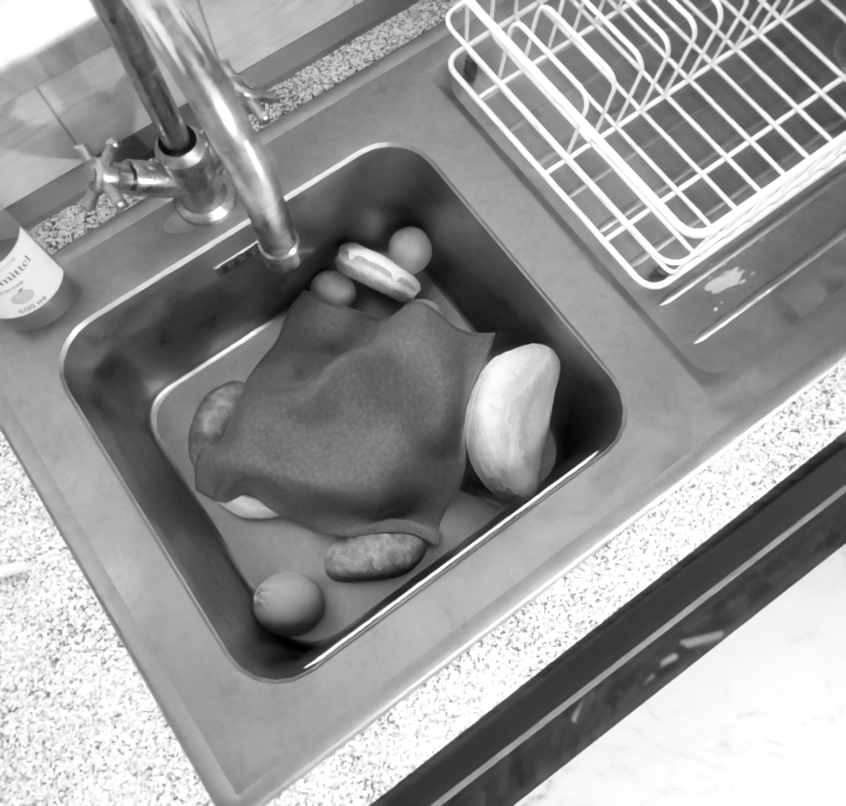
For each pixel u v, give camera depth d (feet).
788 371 2.021
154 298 2.194
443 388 2.275
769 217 2.181
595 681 2.270
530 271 2.117
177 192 2.021
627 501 1.923
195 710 1.792
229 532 2.478
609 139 2.265
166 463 2.517
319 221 2.395
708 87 2.315
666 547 1.897
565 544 1.894
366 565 2.274
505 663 1.821
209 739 1.772
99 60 1.918
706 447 1.958
